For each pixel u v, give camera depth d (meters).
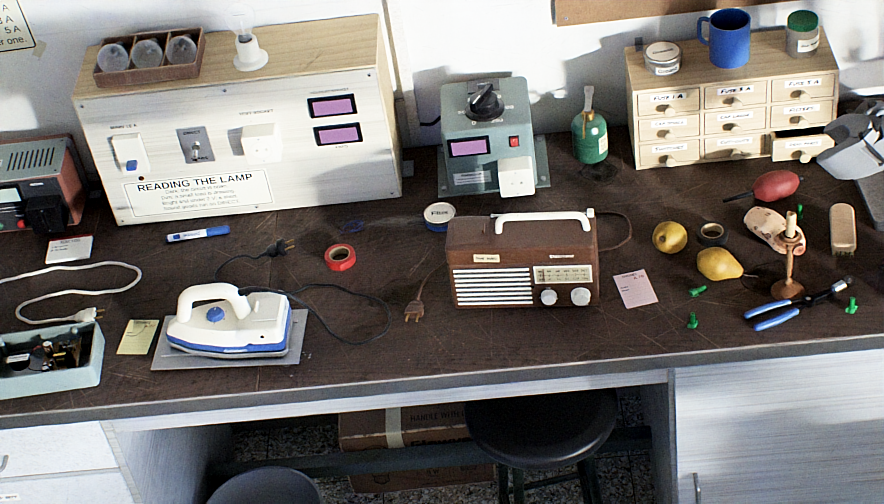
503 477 3.113
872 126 2.443
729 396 2.621
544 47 2.926
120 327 2.755
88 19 2.871
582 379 2.621
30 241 2.988
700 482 2.786
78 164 3.022
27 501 2.834
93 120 2.801
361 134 2.823
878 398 2.629
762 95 2.794
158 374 2.647
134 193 2.924
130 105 2.778
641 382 2.628
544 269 2.575
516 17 2.877
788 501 2.828
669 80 2.797
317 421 3.665
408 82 2.960
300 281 2.790
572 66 2.958
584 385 2.632
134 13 2.863
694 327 2.562
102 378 2.658
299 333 2.665
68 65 2.944
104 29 2.887
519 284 2.606
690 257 2.703
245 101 2.774
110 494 2.822
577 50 2.931
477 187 2.910
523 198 2.893
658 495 3.269
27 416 2.616
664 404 2.776
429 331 2.643
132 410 2.607
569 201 2.868
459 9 2.864
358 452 3.355
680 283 2.654
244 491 3.283
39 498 2.828
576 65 2.956
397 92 2.997
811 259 2.658
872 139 2.435
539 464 2.752
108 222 3.003
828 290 2.576
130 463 2.781
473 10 2.865
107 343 2.727
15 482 2.794
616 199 2.855
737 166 2.884
